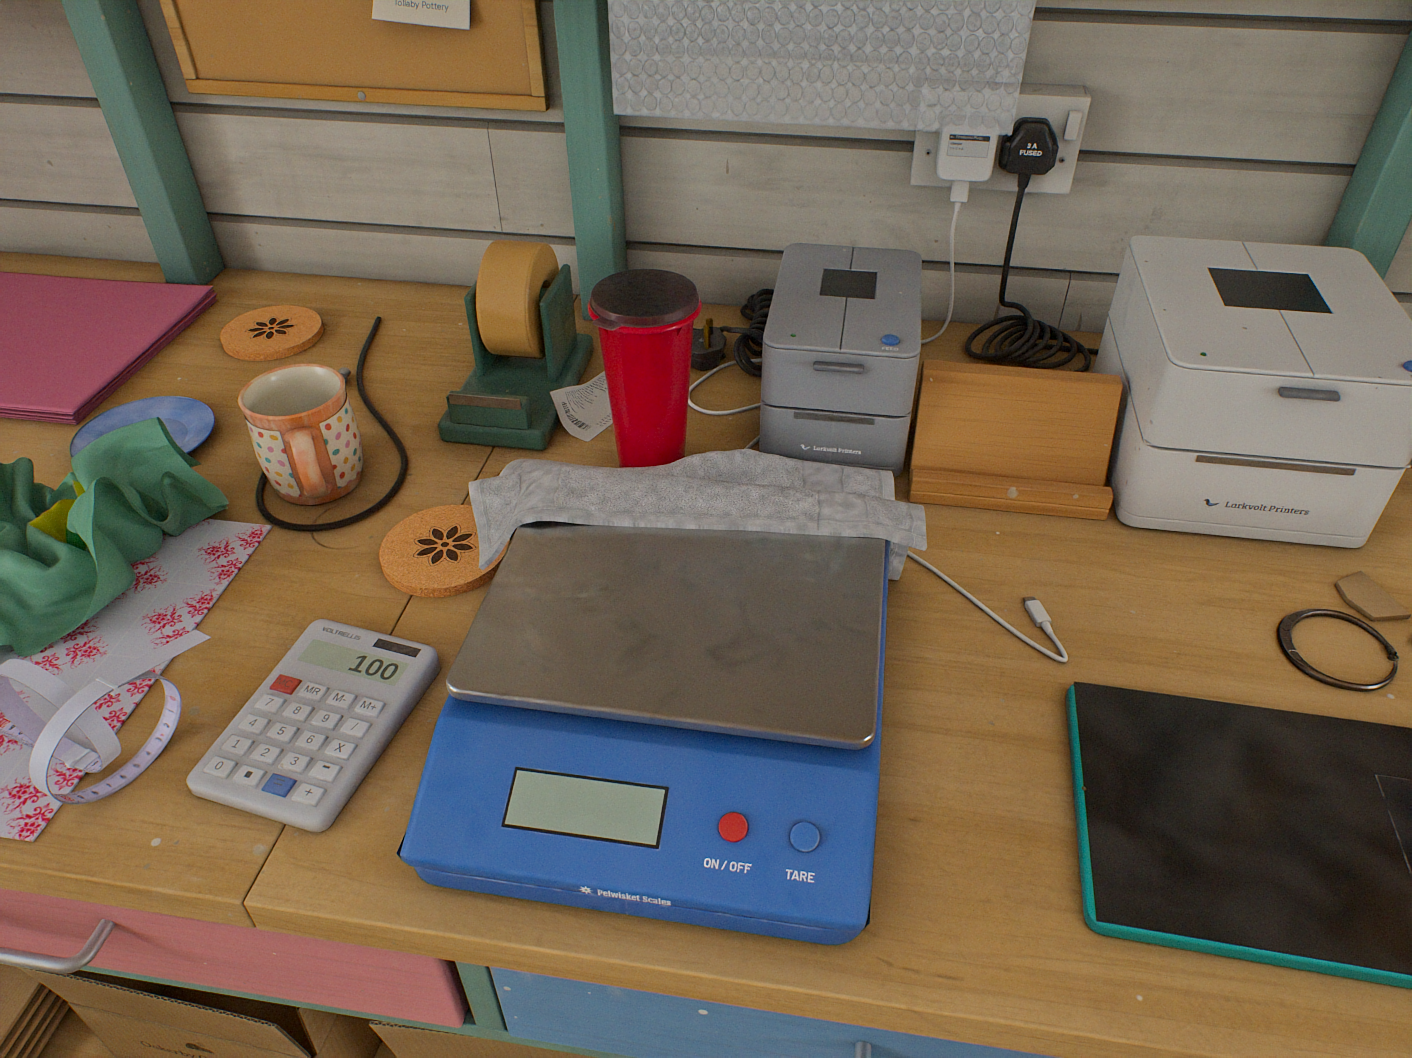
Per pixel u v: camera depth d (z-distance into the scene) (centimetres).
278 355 103.4
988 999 53.8
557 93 100.7
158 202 108.5
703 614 63.6
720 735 58.8
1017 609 75.9
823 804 56.2
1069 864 59.8
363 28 98.4
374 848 60.8
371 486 87.6
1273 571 79.0
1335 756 64.1
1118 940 56.3
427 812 57.4
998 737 66.9
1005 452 85.6
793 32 93.7
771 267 108.8
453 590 76.9
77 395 95.9
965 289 106.9
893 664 71.8
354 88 101.9
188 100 107.3
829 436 85.6
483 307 90.5
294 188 111.8
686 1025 64.9
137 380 100.6
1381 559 80.0
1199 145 94.3
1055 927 56.9
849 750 58.0
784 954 55.7
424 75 100.4
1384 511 84.5
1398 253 97.6
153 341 103.7
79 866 60.0
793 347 80.8
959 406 85.1
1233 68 89.8
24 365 100.1
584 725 59.4
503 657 60.9
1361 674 71.0
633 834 56.0
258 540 81.8
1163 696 67.9
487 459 90.8
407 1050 102.9
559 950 56.0
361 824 62.1
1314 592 77.2
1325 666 71.5
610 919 57.3
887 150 99.1
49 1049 124.1
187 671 71.5
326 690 67.8
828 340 81.3
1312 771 63.3
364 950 65.4
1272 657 72.2
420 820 57.2
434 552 79.6
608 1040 68.3
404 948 58.5
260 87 103.4
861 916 53.5
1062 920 57.2
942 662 71.9
